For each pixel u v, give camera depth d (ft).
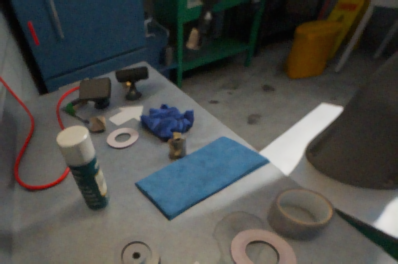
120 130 2.508
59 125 2.915
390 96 1.466
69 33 5.977
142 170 2.053
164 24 9.353
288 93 7.252
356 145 1.694
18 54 5.889
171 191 1.780
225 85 8.365
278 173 1.721
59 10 5.595
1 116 2.669
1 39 4.481
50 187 2.166
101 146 2.425
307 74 7.515
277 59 8.806
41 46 6.011
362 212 1.655
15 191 2.237
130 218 1.738
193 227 1.576
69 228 1.798
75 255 1.628
